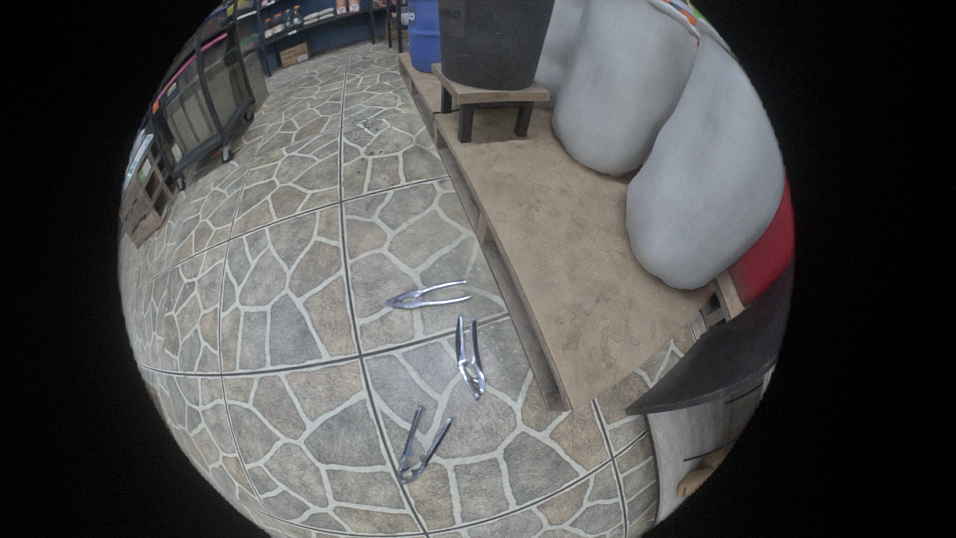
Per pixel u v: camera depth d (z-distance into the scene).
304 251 0.626
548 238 0.528
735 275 0.463
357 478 0.349
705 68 0.173
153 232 0.624
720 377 0.209
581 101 0.528
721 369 0.229
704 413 0.303
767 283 0.292
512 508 0.324
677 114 0.312
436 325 0.547
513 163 0.650
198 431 0.270
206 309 0.498
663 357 0.496
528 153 0.679
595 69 0.440
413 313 0.559
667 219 0.373
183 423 0.245
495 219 0.547
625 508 0.259
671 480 0.216
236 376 0.422
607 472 0.349
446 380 0.486
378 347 0.514
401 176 0.781
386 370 0.489
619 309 0.446
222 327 0.482
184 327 0.446
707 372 0.274
